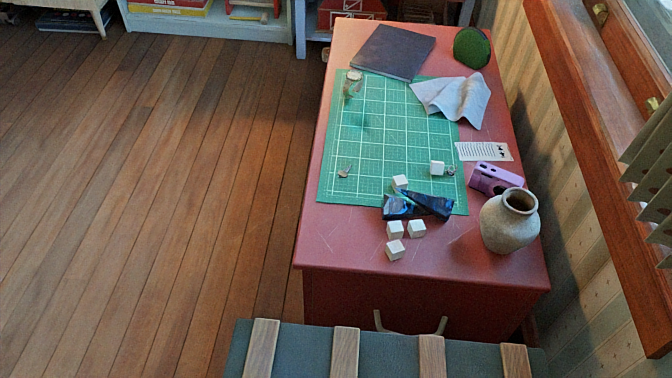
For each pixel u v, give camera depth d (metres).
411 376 0.687
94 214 1.532
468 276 0.825
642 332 0.686
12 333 1.261
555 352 0.995
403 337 0.725
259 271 1.413
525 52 1.345
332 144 1.029
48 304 1.320
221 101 1.932
